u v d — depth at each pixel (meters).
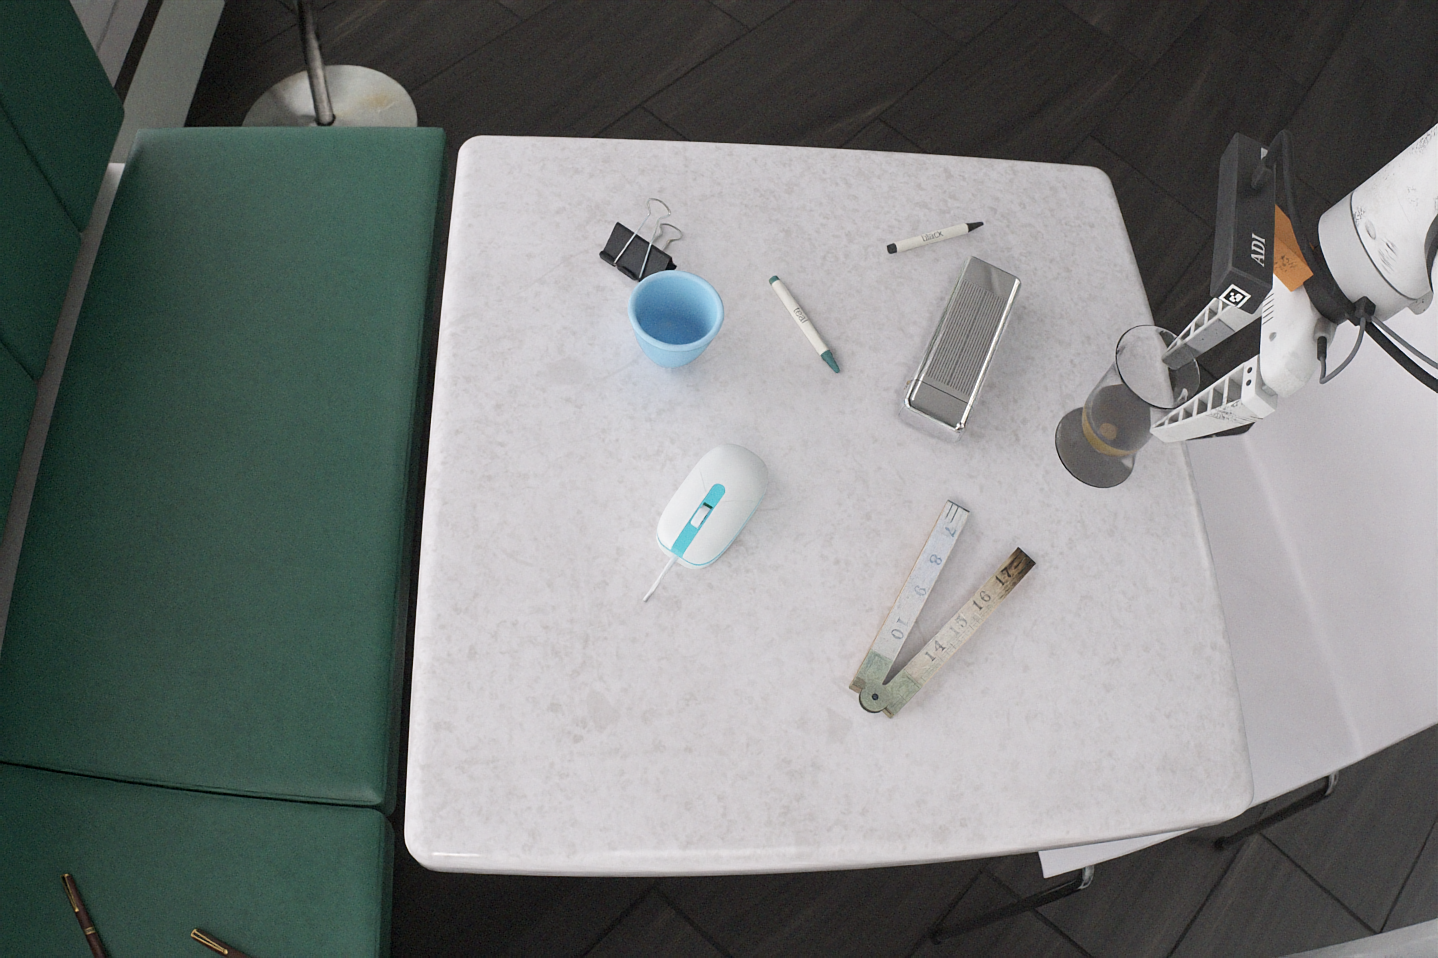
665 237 0.904
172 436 1.130
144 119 1.758
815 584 0.752
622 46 2.122
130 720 0.960
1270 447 1.174
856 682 0.705
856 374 0.845
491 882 1.311
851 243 0.913
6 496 1.032
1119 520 0.788
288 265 1.257
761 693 0.709
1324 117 2.196
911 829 0.661
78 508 1.075
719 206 0.925
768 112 2.050
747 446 0.807
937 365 0.824
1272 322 0.629
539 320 0.855
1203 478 1.177
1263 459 1.190
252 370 1.179
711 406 0.823
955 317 0.848
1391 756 1.419
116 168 1.422
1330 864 1.328
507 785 0.666
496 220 0.904
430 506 0.770
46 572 1.032
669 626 0.731
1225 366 1.807
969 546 0.773
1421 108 2.263
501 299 0.863
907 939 1.290
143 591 1.036
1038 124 2.089
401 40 2.102
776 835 0.657
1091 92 2.154
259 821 0.923
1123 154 2.065
